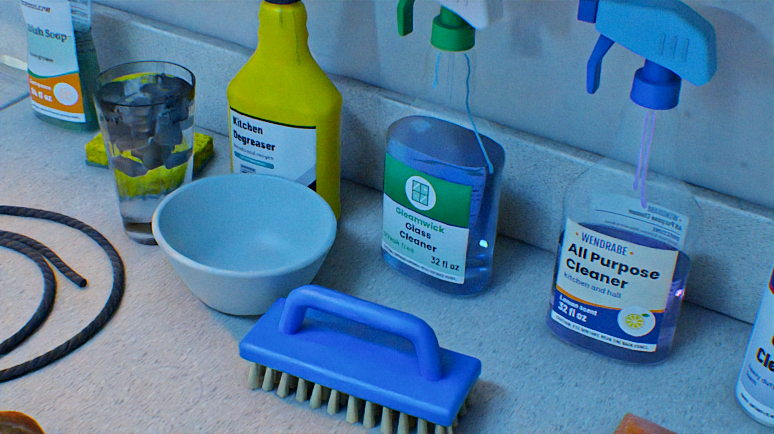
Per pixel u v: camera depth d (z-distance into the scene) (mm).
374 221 980
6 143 1097
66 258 926
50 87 1092
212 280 810
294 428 756
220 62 1062
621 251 763
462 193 824
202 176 1044
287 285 826
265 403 777
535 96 896
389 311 730
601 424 760
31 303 873
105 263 921
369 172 1017
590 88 738
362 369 746
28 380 794
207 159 1063
